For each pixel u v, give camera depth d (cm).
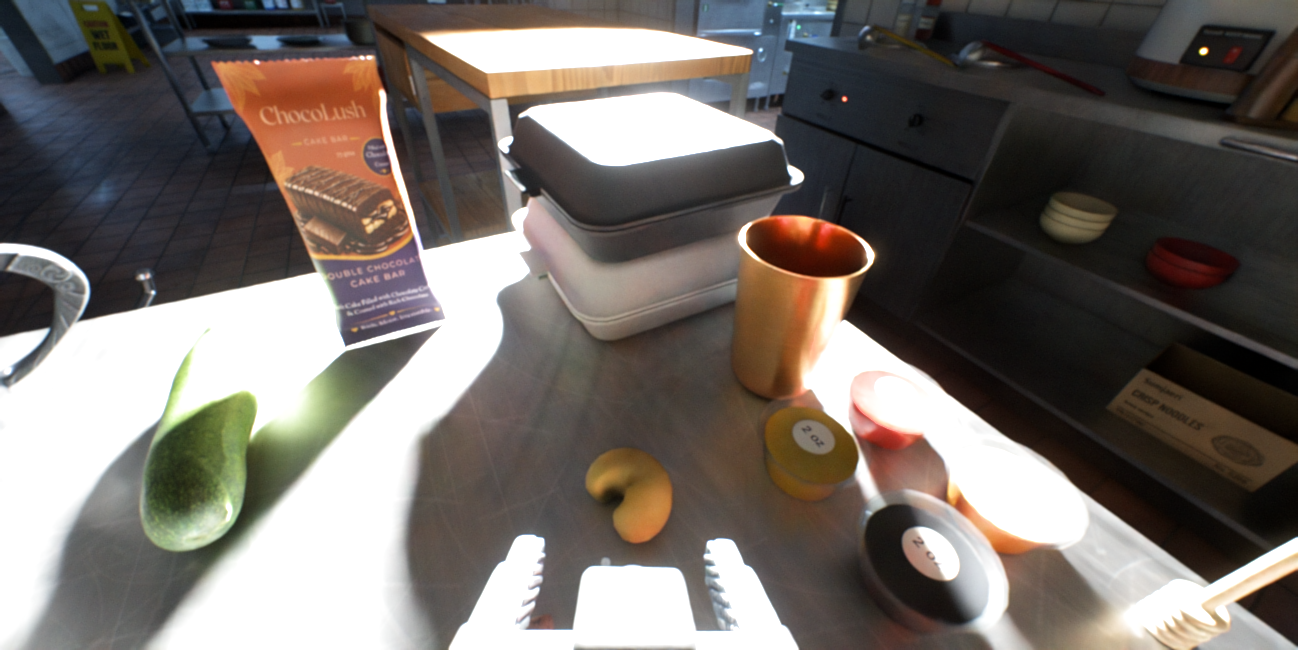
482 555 23.8
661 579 11.2
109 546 23.4
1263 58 93.9
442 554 23.7
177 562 22.9
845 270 30.3
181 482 22.4
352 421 30.2
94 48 454.5
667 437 30.2
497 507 25.9
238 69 25.0
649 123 36.9
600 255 32.0
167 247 206.2
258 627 20.9
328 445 28.7
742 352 31.3
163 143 311.0
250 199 248.1
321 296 40.9
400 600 22.0
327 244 30.6
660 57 75.8
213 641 20.4
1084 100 105.1
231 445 25.3
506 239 50.4
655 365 35.5
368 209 30.6
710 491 27.2
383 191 30.5
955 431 31.5
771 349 29.1
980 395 152.5
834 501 27.0
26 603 21.3
